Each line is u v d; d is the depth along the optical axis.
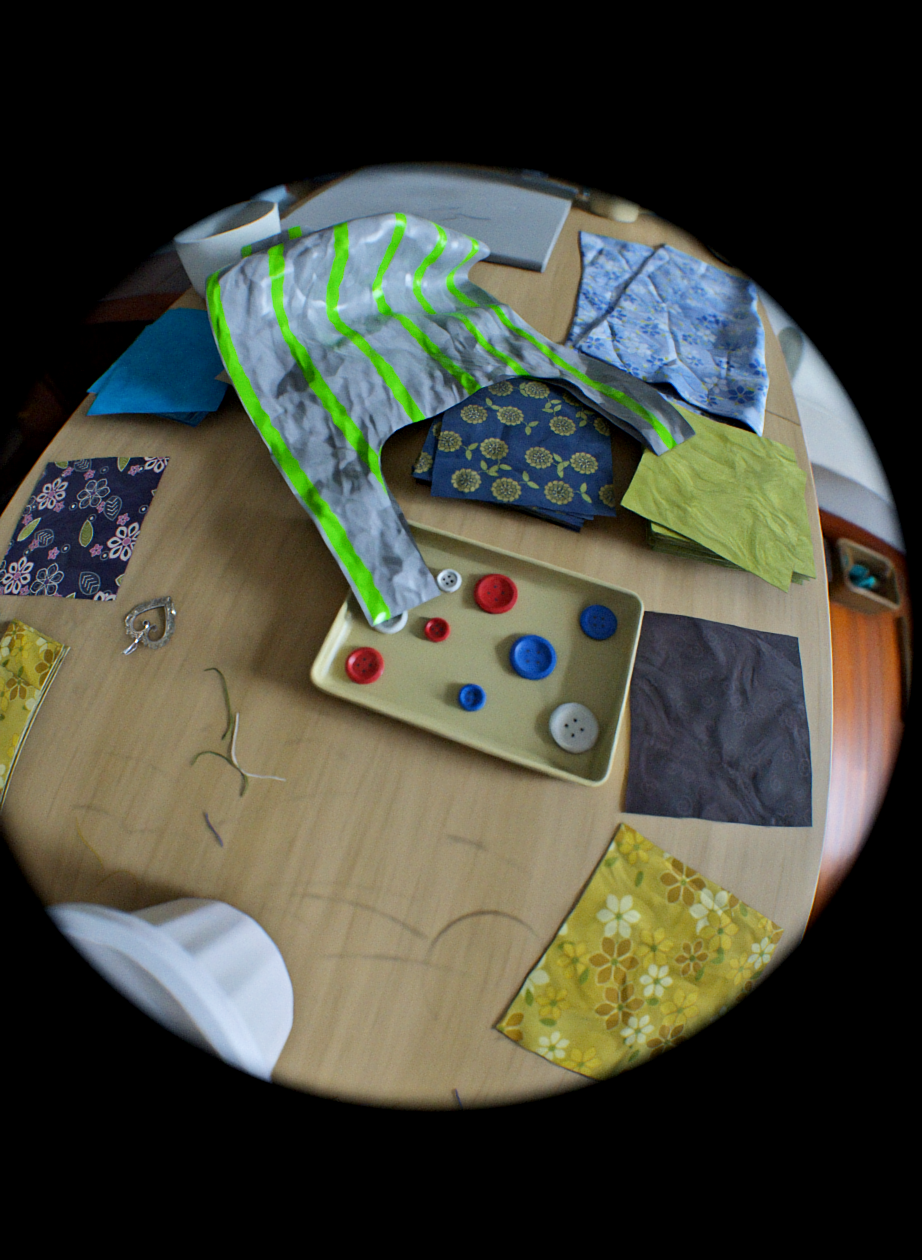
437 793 0.222
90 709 0.233
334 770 0.225
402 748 0.229
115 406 0.298
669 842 0.213
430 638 0.244
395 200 0.444
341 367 0.287
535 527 0.281
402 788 0.222
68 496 0.287
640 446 0.310
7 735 0.216
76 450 0.305
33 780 0.216
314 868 0.207
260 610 0.257
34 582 0.262
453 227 0.412
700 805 0.219
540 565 0.253
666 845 0.213
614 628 0.247
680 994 0.184
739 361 0.346
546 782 0.224
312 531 0.277
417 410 0.292
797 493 0.275
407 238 0.293
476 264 0.400
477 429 0.293
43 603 0.257
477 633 0.249
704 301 0.392
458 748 0.230
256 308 0.264
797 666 0.248
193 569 0.266
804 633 0.257
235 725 0.232
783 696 0.241
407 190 0.460
